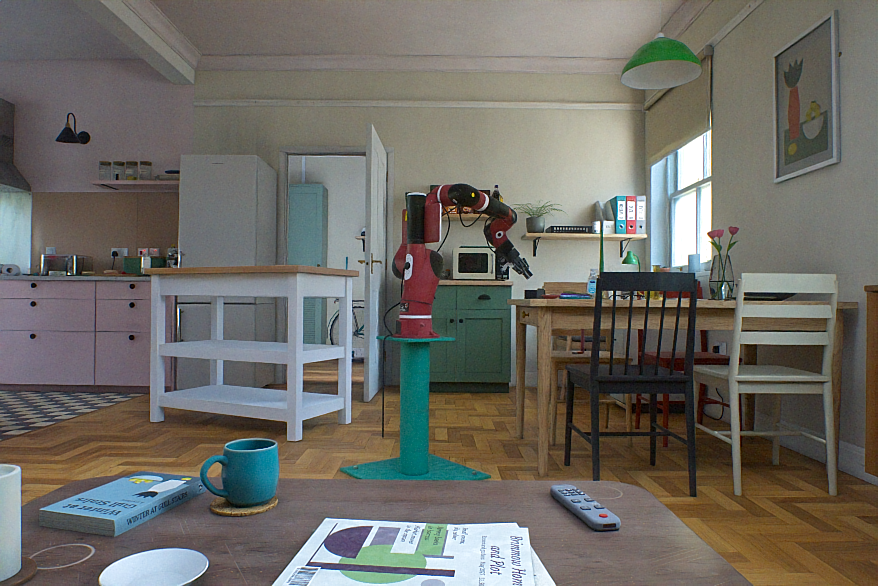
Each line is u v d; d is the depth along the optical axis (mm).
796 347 2916
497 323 4678
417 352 2430
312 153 5127
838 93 2596
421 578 651
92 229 5087
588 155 5116
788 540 1795
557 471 2542
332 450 2864
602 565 703
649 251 4998
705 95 3910
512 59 5038
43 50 4905
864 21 2434
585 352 3287
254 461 867
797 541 1787
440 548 731
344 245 7430
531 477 2453
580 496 911
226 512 851
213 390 3651
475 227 5105
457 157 5111
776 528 1893
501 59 5039
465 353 4674
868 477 2382
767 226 3189
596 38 4653
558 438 3159
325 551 718
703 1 3909
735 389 2266
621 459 2740
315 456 2751
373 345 4435
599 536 791
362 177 7440
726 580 663
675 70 2950
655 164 4967
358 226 7433
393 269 2647
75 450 2781
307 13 4286
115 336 4464
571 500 889
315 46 4854
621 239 4991
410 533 778
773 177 3132
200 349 3310
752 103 3345
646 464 2656
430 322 2466
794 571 1583
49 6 4152
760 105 3260
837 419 2471
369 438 3123
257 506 878
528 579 650
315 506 898
